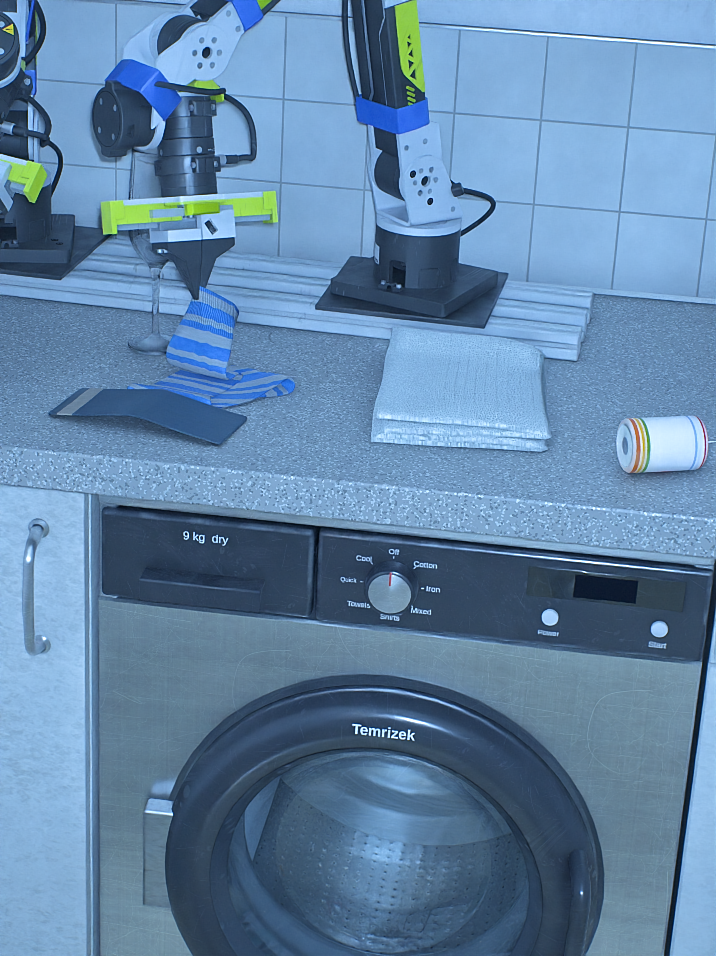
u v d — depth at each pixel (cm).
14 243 230.1
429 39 232.6
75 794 210.0
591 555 195.1
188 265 203.4
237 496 189.6
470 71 233.4
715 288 239.3
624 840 206.4
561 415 205.1
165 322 224.8
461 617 198.7
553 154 235.8
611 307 237.0
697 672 197.8
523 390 205.9
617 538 185.9
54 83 240.9
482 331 220.4
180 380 207.9
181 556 200.4
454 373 208.6
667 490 189.2
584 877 200.2
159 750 210.0
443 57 233.2
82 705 205.7
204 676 205.8
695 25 228.7
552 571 195.3
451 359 212.2
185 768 210.9
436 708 200.3
